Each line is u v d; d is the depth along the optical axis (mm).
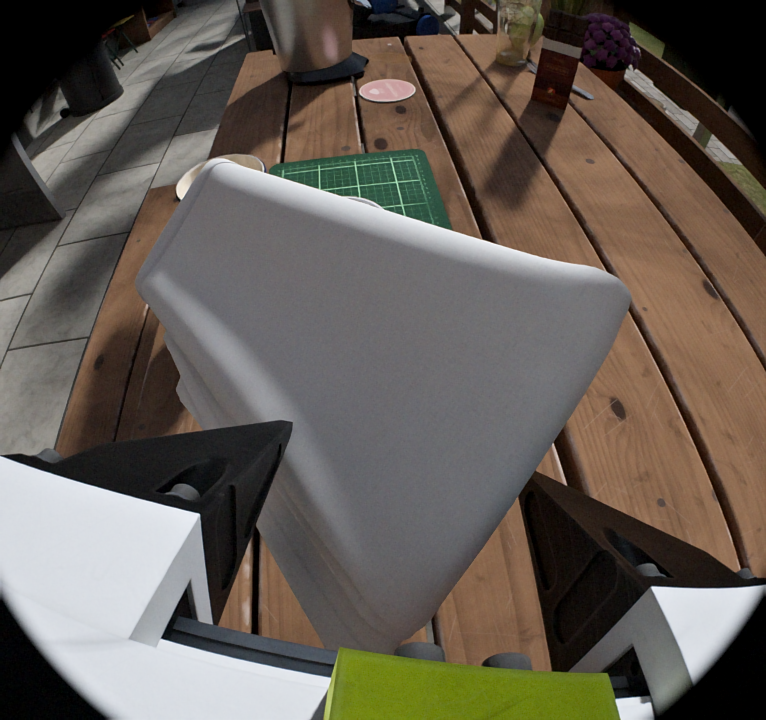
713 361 335
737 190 893
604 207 454
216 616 73
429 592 97
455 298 107
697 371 331
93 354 754
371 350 122
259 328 150
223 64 2725
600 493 281
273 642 56
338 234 136
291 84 712
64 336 1351
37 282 1525
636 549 77
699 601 56
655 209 452
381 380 117
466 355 104
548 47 533
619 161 520
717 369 331
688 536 259
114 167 1980
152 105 2407
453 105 602
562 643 78
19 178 1507
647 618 57
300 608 250
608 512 95
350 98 629
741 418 304
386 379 116
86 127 2350
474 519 95
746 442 293
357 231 131
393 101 614
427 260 114
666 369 335
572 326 91
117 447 75
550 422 93
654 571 66
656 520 268
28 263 1600
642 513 271
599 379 331
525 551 263
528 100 611
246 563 267
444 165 507
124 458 71
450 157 520
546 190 473
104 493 55
